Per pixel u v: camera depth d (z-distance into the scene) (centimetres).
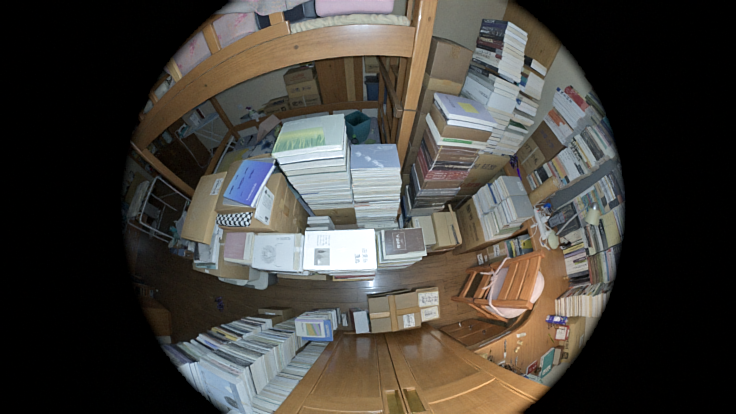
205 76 29.6
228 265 68.0
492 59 42.8
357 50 40.2
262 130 141.1
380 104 158.5
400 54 41.9
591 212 38.4
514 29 23.6
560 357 29.2
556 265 65.3
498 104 56.4
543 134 71.9
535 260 59.8
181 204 164.5
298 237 64.9
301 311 122.3
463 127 52.9
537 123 91.9
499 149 83.1
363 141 157.4
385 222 107.2
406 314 94.8
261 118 156.9
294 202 91.0
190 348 23.7
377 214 96.6
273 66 39.4
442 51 48.5
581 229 53.1
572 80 35.3
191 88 30.0
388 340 84.0
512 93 50.0
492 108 58.8
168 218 151.7
